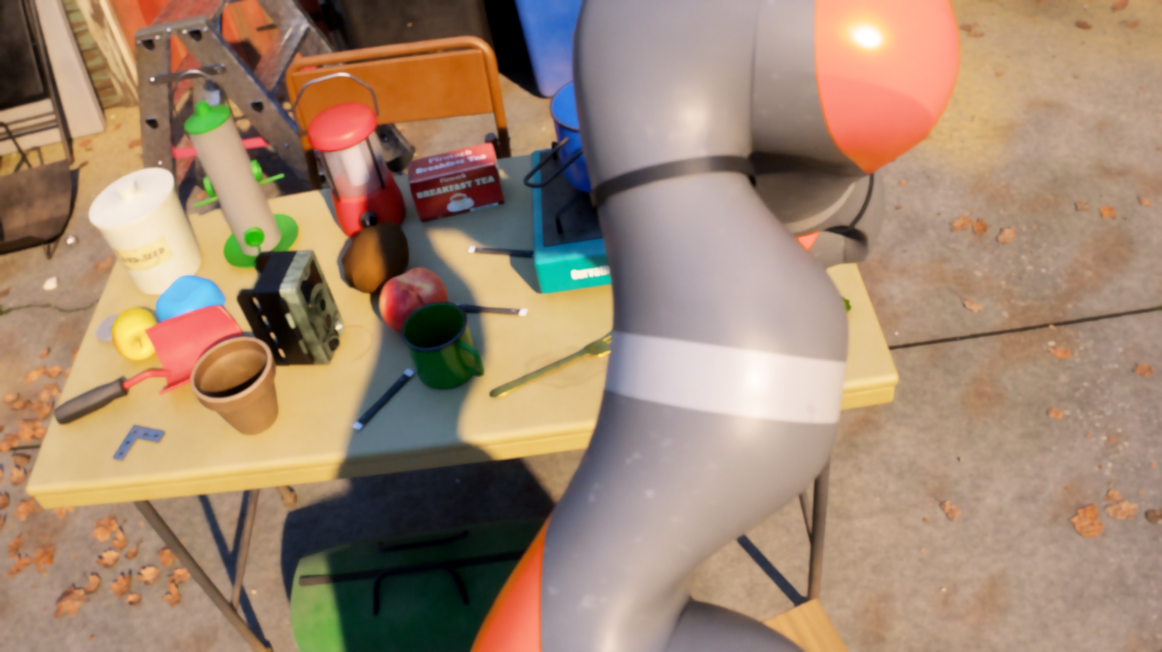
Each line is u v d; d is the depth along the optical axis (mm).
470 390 1260
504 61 3357
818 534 1507
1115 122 2624
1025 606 1639
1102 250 2259
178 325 1360
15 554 2069
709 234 506
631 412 514
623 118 525
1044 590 1654
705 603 563
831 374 512
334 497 2078
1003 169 2540
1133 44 2916
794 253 517
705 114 518
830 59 493
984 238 2356
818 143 540
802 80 501
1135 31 2973
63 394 1374
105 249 2923
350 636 1590
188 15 2271
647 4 520
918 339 2152
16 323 2722
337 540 1993
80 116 3459
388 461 1227
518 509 1988
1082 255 2258
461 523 1982
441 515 2004
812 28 491
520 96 3166
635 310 522
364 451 1213
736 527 510
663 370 503
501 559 1624
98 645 1863
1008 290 2215
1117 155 2515
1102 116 2653
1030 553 1715
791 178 651
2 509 2179
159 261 1467
